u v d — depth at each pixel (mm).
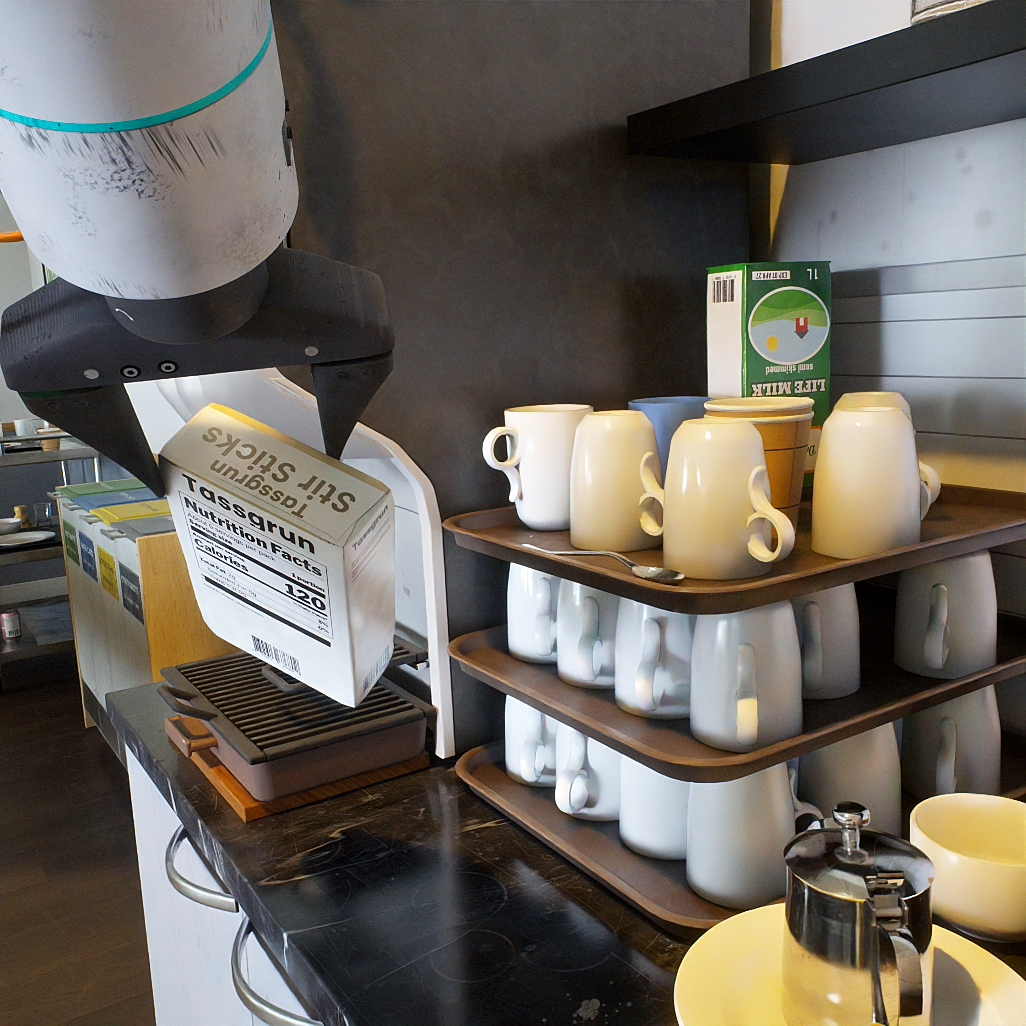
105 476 4078
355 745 825
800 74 709
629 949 614
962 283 841
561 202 859
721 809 636
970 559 725
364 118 755
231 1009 847
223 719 855
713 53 927
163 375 425
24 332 408
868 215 922
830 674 704
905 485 664
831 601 699
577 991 577
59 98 277
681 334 950
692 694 650
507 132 822
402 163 776
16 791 2928
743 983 556
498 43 808
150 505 2747
